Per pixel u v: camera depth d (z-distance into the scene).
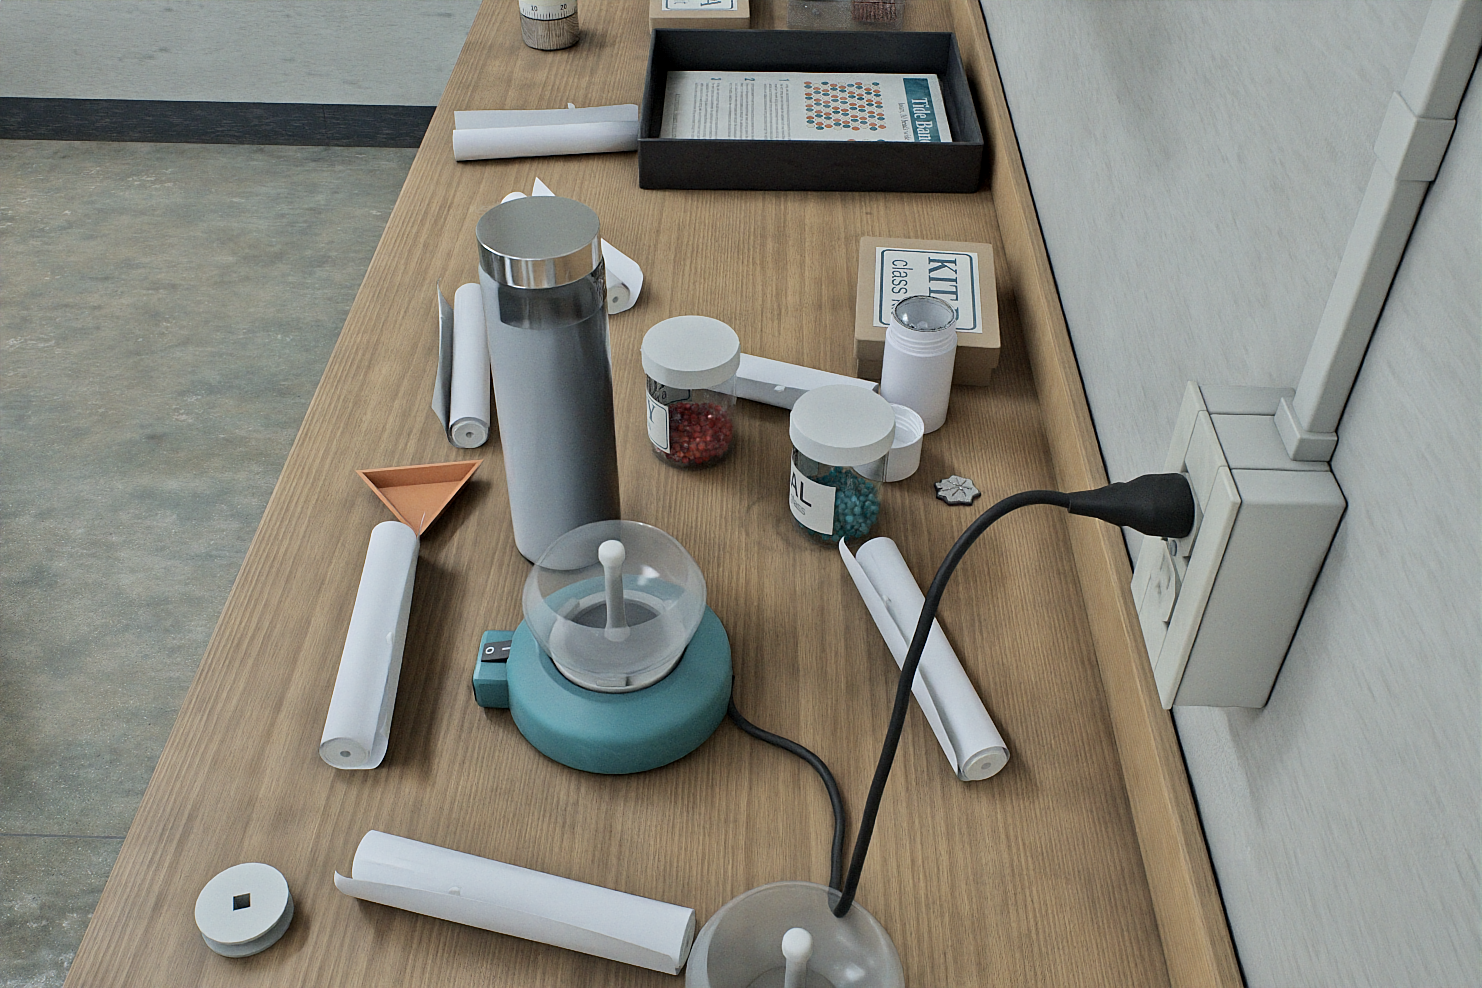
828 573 0.883
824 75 1.416
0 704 1.921
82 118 3.142
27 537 2.176
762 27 1.532
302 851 0.723
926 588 0.874
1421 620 0.459
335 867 0.716
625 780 0.759
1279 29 0.600
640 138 1.223
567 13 1.459
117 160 3.107
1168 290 0.754
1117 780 0.763
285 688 0.806
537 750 0.774
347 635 0.811
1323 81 0.551
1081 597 0.869
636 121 1.297
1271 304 0.601
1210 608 0.555
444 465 0.940
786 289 1.132
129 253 2.812
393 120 3.125
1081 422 0.907
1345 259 0.495
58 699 1.929
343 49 3.020
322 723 0.787
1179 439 0.581
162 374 2.503
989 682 0.815
